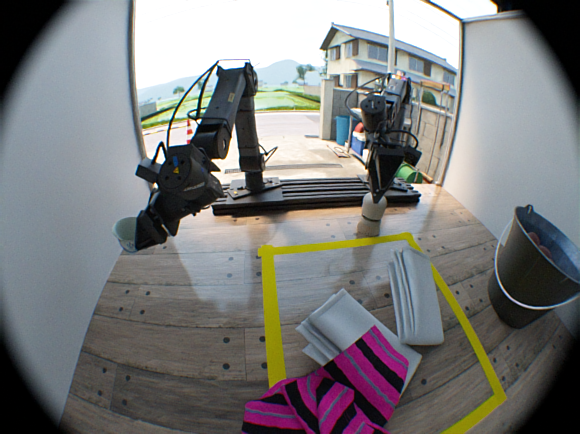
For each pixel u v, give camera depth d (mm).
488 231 641
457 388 230
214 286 479
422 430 182
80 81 269
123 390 224
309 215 722
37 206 207
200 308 425
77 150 329
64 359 193
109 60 355
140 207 699
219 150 362
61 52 169
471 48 474
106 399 192
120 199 561
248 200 709
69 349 220
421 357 298
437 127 2004
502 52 333
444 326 361
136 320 370
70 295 282
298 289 480
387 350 305
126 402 206
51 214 251
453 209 775
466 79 592
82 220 367
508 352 242
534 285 225
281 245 602
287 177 2888
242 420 235
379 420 208
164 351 325
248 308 435
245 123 564
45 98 176
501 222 572
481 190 680
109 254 480
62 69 193
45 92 171
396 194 762
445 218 716
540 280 209
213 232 644
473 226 671
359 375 269
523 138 395
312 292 473
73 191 330
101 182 453
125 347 307
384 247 592
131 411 194
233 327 394
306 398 263
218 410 245
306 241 617
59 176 273
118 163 539
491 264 493
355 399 253
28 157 170
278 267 536
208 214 724
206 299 446
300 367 328
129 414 187
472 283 446
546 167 316
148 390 245
